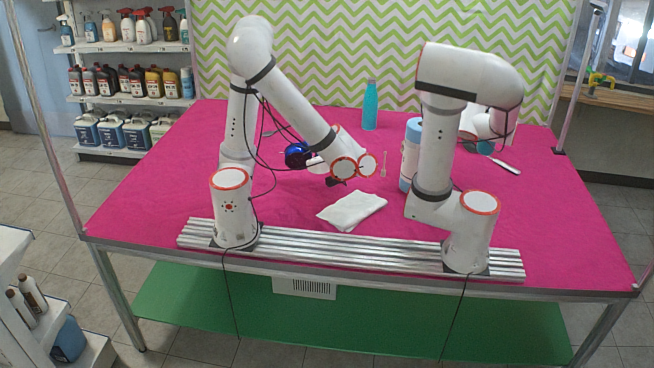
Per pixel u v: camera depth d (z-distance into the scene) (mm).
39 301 1304
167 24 2544
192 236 1314
